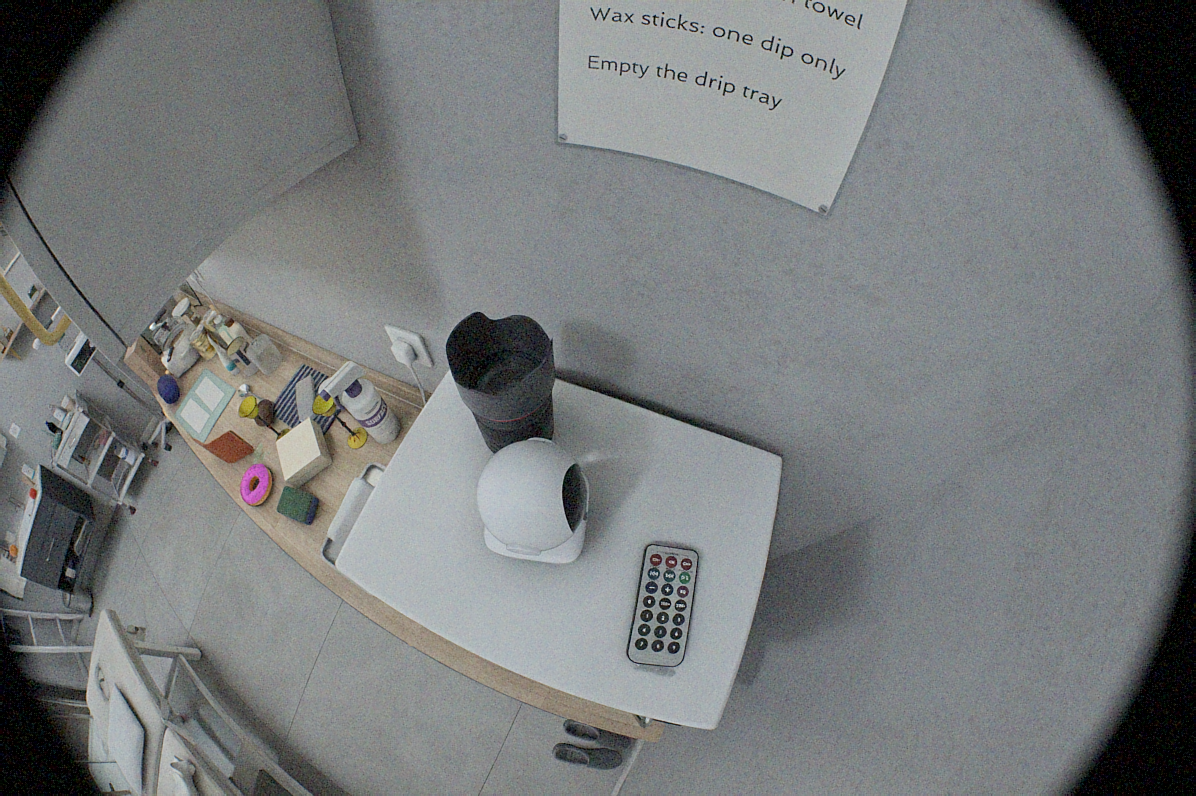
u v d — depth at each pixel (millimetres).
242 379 815
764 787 360
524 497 237
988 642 171
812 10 96
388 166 301
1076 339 121
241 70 115
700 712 257
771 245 249
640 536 351
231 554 1271
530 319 298
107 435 1003
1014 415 221
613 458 394
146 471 1399
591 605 314
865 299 243
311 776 764
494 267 385
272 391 797
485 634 294
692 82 169
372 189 333
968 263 164
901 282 213
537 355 328
